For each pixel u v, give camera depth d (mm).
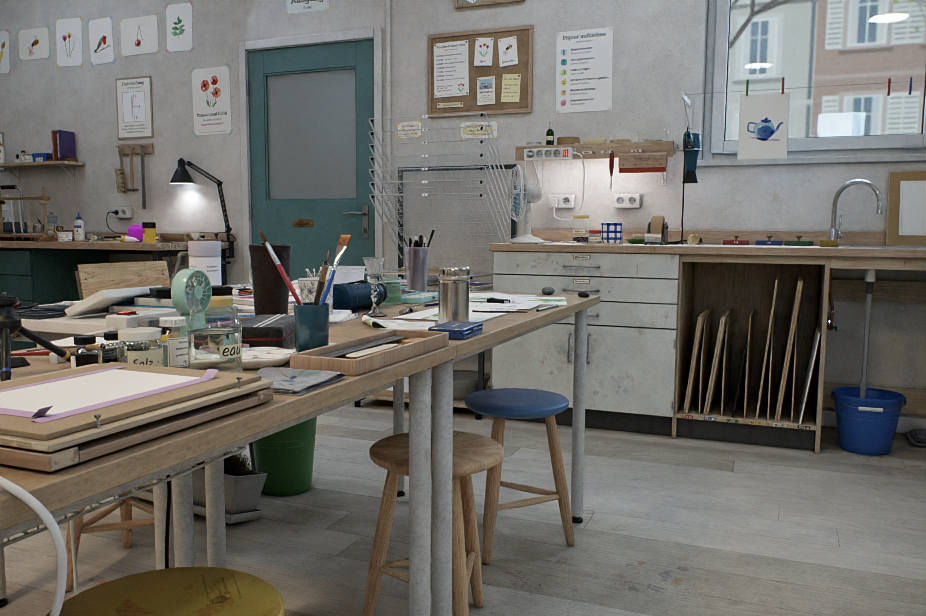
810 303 3829
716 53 4011
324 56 4750
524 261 3794
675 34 3968
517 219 3867
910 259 3189
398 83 4577
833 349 3832
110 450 722
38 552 2319
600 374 3706
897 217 3627
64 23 5501
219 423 846
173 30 5151
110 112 5425
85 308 1788
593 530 2512
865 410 3314
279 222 4989
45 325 1764
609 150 3933
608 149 3935
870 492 2892
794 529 2529
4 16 5717
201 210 5210
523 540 2428
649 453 3383
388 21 4548
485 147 4412
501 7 4298
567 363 3762
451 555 1544
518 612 1971
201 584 1116
